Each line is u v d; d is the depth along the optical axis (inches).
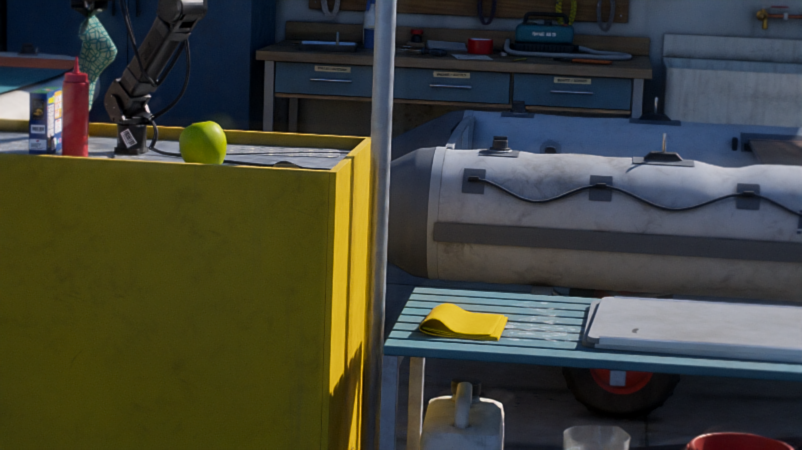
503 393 217.68
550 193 195.81
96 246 137.74
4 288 139.14
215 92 297.45
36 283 138.78
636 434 202.51
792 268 193.48
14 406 140.64
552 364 135.19
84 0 151.76
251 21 295.14
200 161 138.84
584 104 286.13
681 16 308.10
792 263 193.19
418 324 143.75
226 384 138.37
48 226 137.92
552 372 228.62
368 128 317.48
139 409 139.51
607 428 204.45
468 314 145.95
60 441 140.68
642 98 285.42
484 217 195.99
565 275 198.10
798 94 284.77
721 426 207.05
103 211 137.22
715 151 233.30
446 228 196.31
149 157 146.31
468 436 143.68
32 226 138.07
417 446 159.17
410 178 198.21
